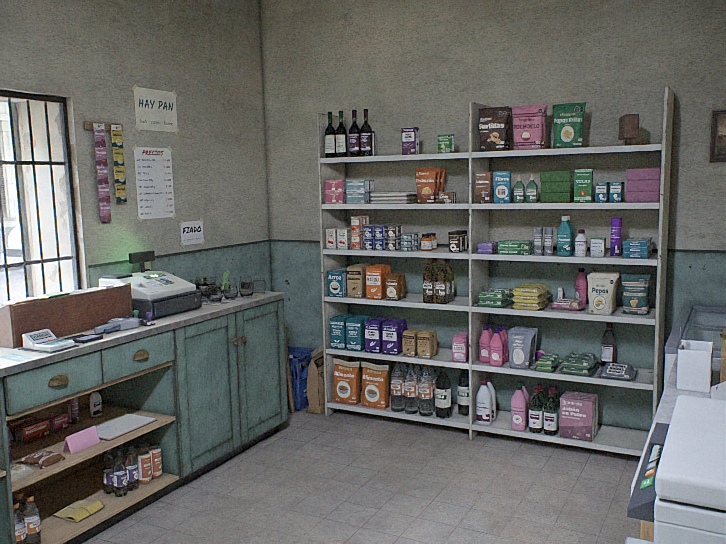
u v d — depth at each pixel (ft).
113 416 12.019
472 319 13.965
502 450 13.709
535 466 12.933
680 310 12.442
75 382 10.016
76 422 11.648
